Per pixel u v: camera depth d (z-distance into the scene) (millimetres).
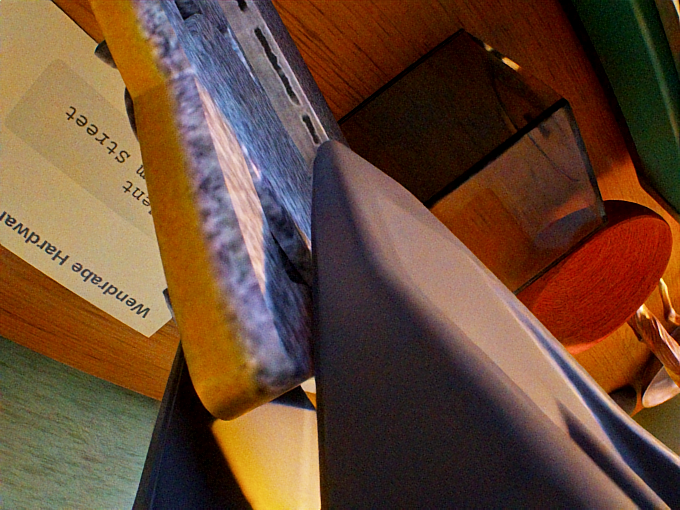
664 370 594
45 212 206
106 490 261
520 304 53
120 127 194
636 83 188
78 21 161
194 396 60
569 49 234
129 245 233
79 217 214
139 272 245
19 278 223
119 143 199
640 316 343
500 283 54
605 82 230
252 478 58
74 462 257
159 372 298
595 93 258
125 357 281
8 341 273
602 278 341
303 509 59
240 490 56
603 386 549
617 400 565
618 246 326
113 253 233
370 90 221
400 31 206
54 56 165
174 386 60
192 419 58
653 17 144
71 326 254
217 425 60
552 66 238
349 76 213
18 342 249
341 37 200
